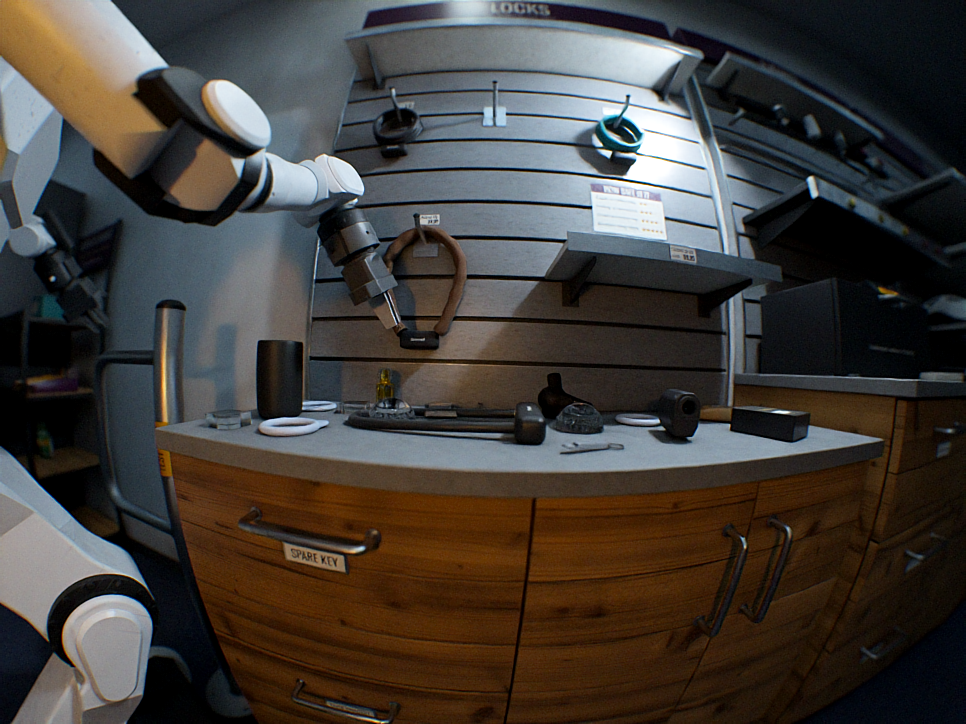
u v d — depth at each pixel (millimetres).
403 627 297
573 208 655
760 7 582
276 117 724
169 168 162
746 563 274
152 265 757
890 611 222
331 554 296
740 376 642
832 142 495
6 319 436
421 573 294
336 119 714
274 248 728
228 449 284
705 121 636
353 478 276
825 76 597
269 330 732
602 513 283
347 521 296
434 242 669
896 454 233
